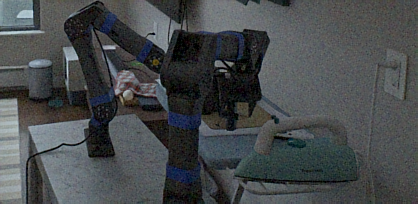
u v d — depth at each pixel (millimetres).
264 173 1344
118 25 1629
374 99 1455
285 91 2022
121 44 1644
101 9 1621
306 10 1863
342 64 1680
